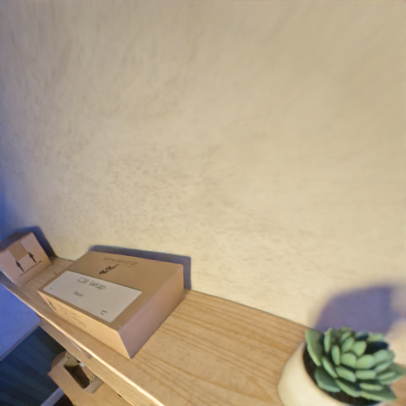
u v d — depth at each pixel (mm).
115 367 269
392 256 115
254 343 230
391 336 150
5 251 475
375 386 96
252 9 89
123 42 123
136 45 120
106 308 244
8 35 173
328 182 113
